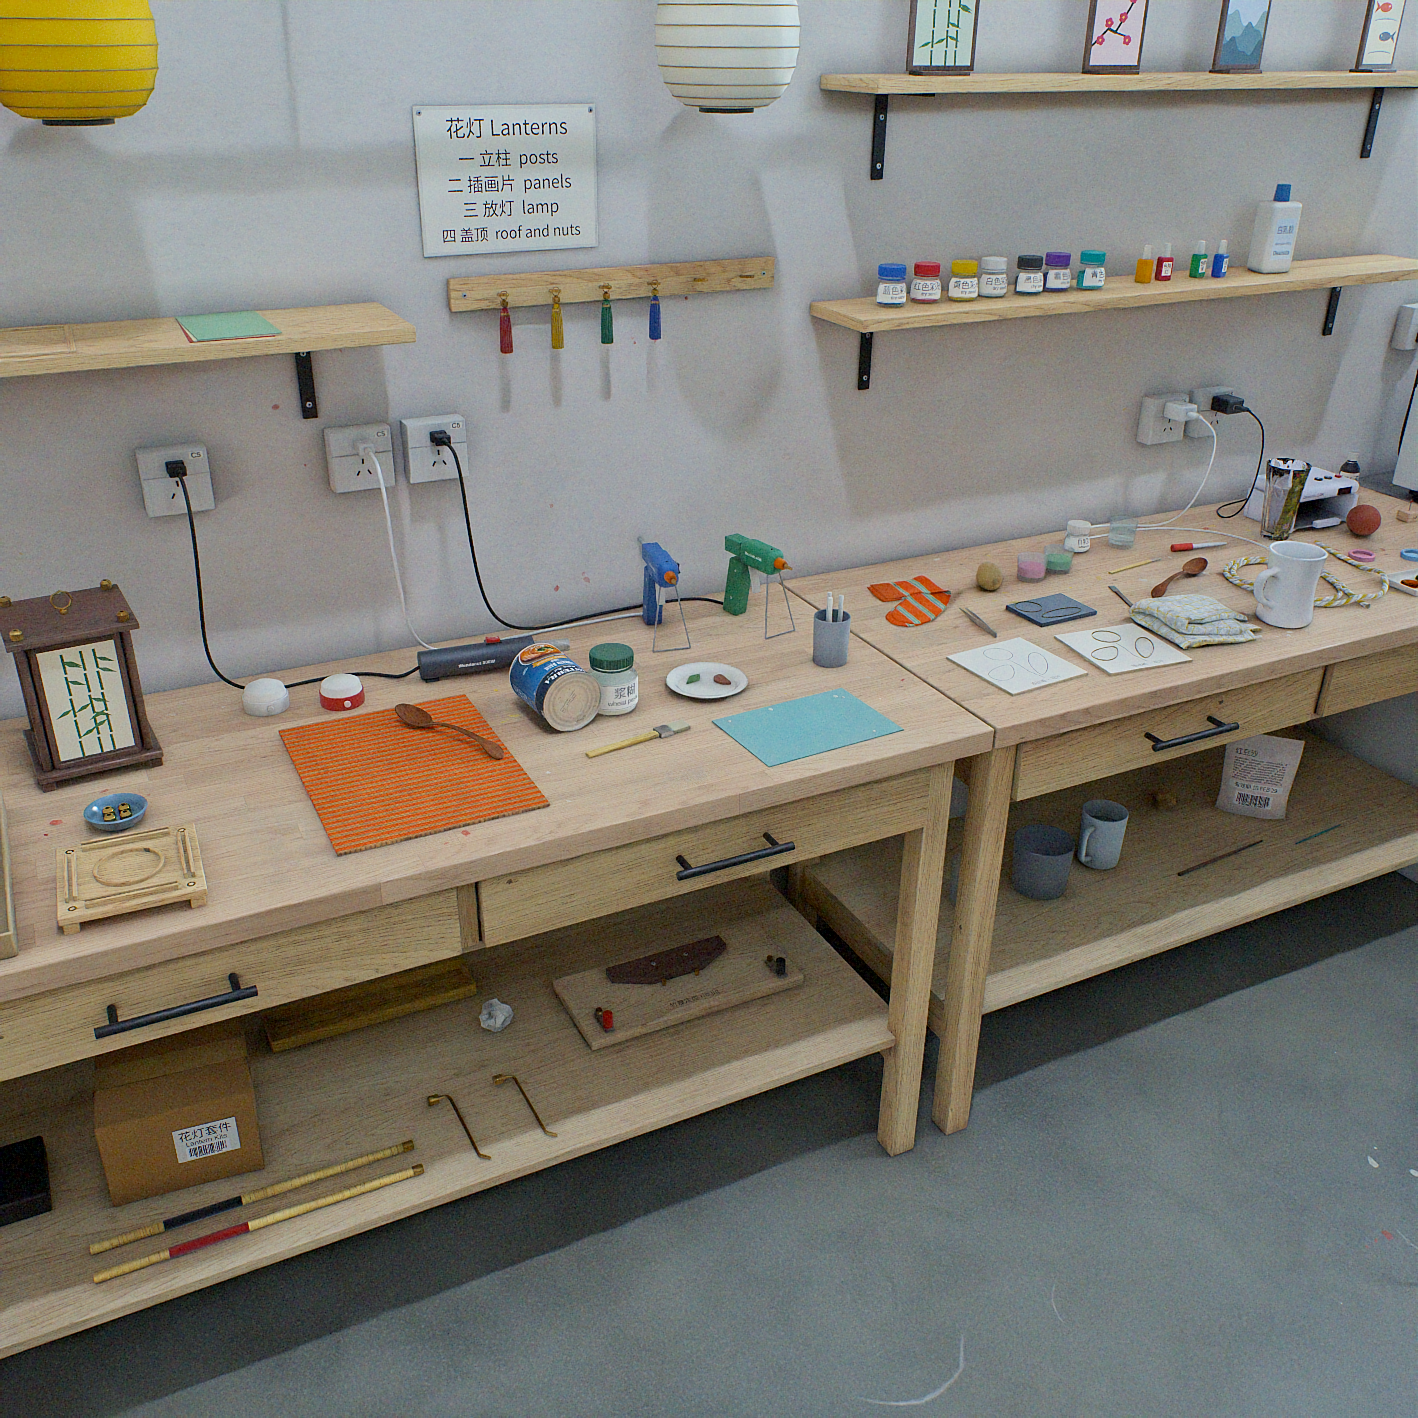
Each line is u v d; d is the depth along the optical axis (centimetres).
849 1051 212.2
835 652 204.0
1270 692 217.3
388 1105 200.7
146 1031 151.3
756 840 180.7
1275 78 221.4
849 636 216.0
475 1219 212.0
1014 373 242.3
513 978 227.6
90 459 179.4
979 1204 215.7
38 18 136.1
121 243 170.7
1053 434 252.2
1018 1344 192.8
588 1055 210.8
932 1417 182.6
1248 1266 205.4
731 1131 229.4
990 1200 216.5
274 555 195.8
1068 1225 212.1
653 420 214.1
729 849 179.2
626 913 244.5
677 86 175.6
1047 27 216.9
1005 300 220.7
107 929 144.8
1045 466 254.5
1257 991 264.1
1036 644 213.9
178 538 188.7
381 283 186.9
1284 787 272.4
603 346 205.2
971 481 248.0
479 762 177.1
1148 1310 198.2
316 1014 217.9
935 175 218.7
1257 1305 199.1
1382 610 227.9
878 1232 210.5
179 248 173.9
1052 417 250.4
